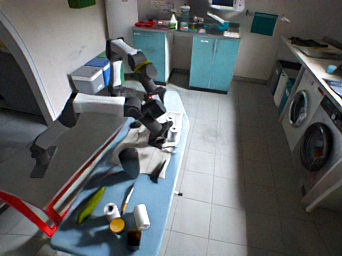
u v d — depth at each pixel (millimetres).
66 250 602
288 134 2326
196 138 2310
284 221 1567
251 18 2837
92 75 2349
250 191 1790
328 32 2718
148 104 777
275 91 3125
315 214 1619
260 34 2954
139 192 779
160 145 874
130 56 875
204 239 1453
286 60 3079
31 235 1410
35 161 916
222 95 3113
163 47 2798
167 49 2934
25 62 1811
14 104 2385
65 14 2155
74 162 927
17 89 2194
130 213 712
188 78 3532
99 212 707
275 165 2040
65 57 2309
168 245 1410
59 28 2110
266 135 2407
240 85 3405
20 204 1018
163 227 680
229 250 1392
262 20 2703
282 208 1660
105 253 600
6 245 1383
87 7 2501
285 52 3004
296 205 1682
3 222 1488
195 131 2407
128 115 755
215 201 1701
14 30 1664
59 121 736
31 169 878
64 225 659
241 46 3140
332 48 2447
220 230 1509
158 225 683
